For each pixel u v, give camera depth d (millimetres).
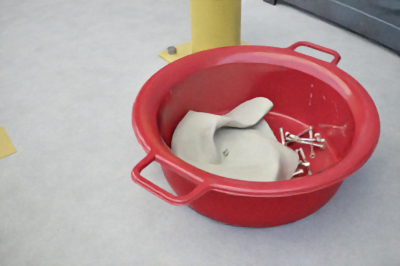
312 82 744
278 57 768
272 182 515
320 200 590
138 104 649
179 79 734
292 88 782
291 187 503
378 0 978
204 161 705
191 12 914
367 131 585
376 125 590
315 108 764
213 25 895
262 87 807
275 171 628
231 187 508
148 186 512
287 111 811
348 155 551
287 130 781
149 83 695
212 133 693
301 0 1187
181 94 754
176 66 739
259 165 661
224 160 708
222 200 572
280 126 791
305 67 745
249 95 820
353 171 528
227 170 646
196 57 762
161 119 705
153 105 665
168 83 716
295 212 580
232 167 687
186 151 701
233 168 656
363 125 603
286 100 803
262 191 502
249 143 700
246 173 640
